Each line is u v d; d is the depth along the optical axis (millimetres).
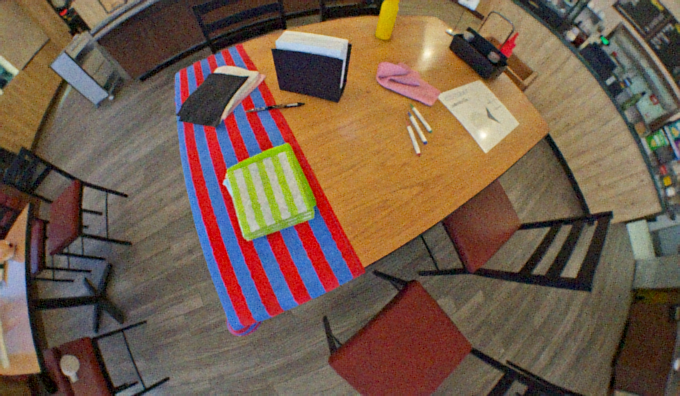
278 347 872
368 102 385
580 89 689
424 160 343
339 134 359
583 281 177
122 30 930
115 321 861
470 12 2302
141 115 1387
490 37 602
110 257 998
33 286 791
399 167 338
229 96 368
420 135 354
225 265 289
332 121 369
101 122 1429
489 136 364
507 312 859
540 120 401
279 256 295
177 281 969
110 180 1187
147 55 1297
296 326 908
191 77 433
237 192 298
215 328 896
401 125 367
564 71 760
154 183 1162
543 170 1173
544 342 737
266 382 807
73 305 633
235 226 309
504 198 608
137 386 725
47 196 1176
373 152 347
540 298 854
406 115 376
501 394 251
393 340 483
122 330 681
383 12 392
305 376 821
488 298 901
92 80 1170
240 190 300
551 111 1087
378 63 432
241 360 844
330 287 281
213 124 369
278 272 287
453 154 348
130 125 1360
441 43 491
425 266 984
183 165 348
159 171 1189
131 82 1602
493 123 378
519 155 352
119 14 790
